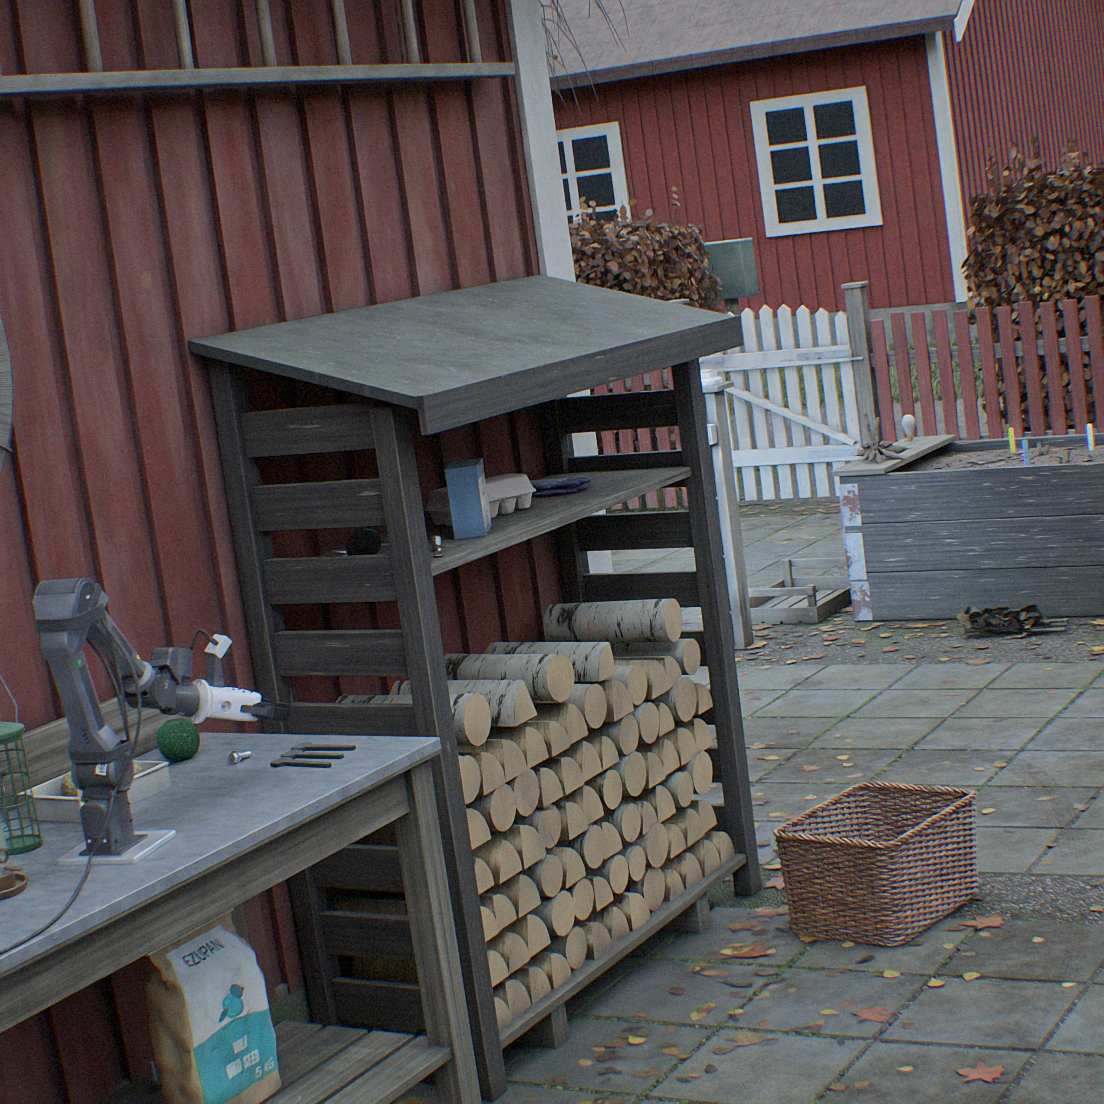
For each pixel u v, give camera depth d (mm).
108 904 3053
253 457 4239
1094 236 10890
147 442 4056
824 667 7646
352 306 4648
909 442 8784
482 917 4276
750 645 8155
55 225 3849
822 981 4634
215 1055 3618
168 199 4126
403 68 4674
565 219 5422
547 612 5148
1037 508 7879
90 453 3917
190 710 3519
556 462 5307
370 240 4716
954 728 6569
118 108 4005
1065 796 5713
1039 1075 3978
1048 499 7850
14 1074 3675
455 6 5073
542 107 5341
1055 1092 3892
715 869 5170
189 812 3513
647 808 4898
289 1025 4076
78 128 3907
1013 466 8182
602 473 5217
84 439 3904
